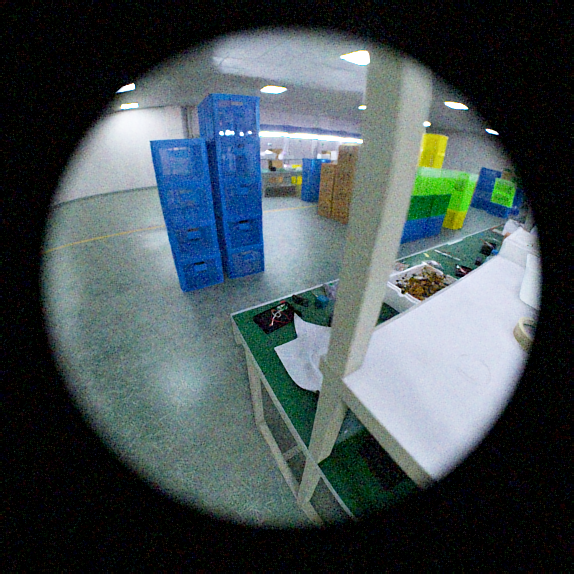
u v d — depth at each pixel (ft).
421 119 0.516
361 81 15.984
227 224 7.523
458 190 14.401
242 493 3.021
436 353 1.106
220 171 6.628
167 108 24.404
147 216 16.424
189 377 4.865
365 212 0.652
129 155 25.326
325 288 3.745
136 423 3.829
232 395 4.551
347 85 17.487
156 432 3.741
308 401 2.047
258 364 2.401
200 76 15.000
